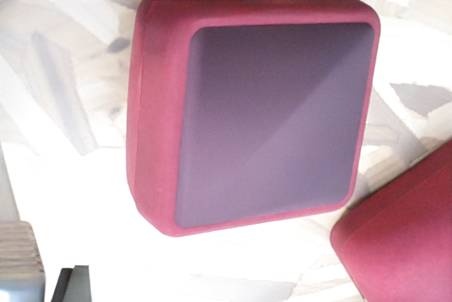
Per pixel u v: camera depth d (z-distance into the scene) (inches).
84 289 4.61
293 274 9.76
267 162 7.44
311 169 7.72
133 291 9.13
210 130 7.02
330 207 8.03
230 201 7.40
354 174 8.02
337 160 7.83
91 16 7.74
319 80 7.38
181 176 7.05
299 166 7.63
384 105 9.21
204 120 6.95
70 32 7.74
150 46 6.87
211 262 9.31
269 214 7.67
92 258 8.80
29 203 8.30
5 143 7.97
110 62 7.99
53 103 7.97
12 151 8.02
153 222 7.23
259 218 7.65
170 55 6.65
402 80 9.16
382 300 9.13
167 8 6.74
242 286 9.59
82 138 8.21
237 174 7.32
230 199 7.39
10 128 7.92
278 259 9.60
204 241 9.17
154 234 8.92
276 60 7.08
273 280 9.70
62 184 8.34
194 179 7.12
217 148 7.12
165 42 6.66
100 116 8.18
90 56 7.90
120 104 8.20
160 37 6.71
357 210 9.47
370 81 7.69
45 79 7.84
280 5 7.01
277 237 9.46
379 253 8.88
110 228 8.72
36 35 7.65
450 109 9.53
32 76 7.79
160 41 6.72
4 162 6.01
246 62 6.94
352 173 8.00
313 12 7.12
